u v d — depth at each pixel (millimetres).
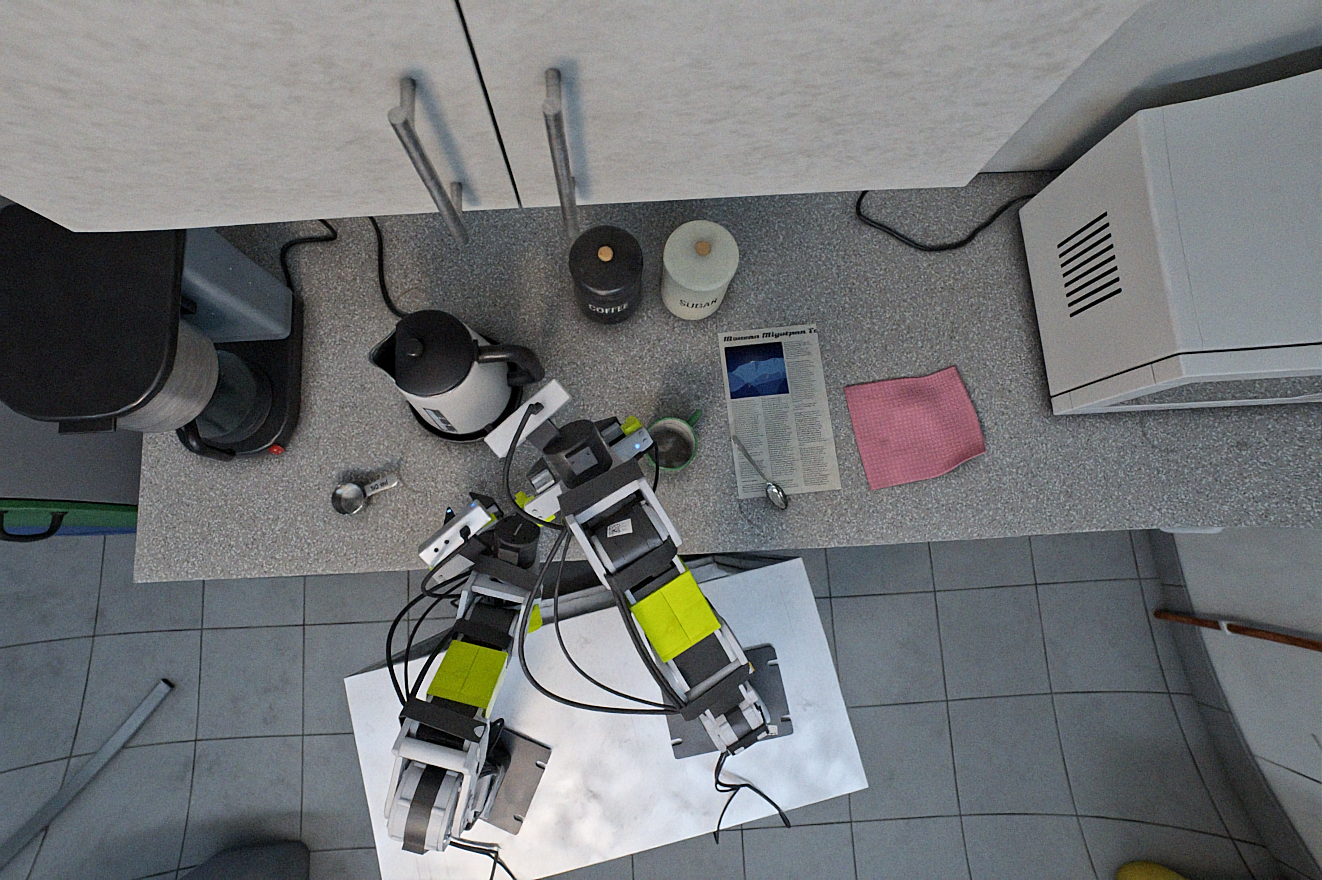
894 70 442
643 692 1008
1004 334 1106
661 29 397
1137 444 1074
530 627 872
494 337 1111
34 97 440
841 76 446
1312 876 1763
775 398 1089
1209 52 928
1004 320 1111
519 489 1068
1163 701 1866
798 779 985
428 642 1326
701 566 1789
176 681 1890
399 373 875
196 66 406
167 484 1073
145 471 1076
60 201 550
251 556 1052
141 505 1067
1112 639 1893
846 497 1062
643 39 404
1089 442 1075
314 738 1862
